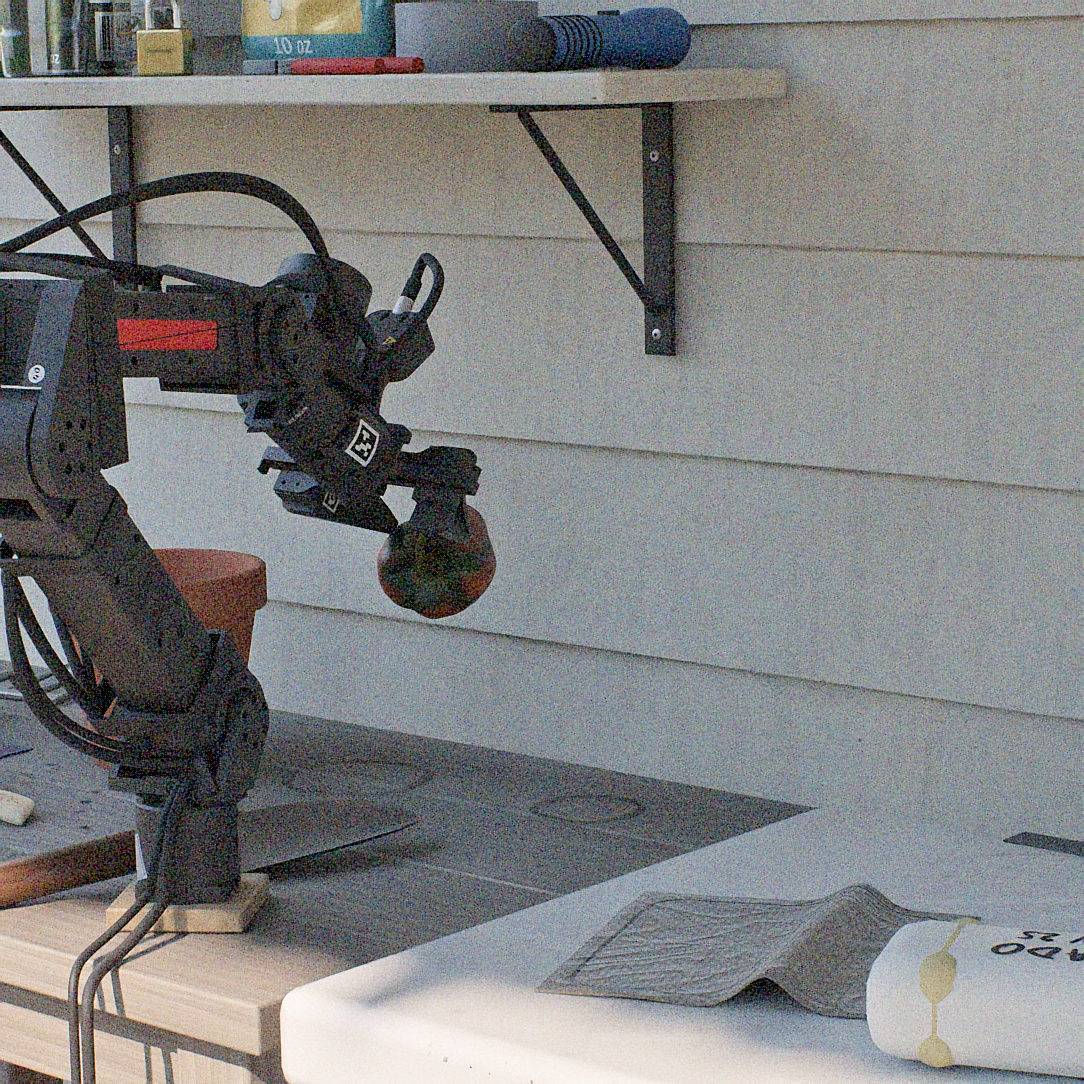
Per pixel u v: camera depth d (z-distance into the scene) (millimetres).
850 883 1748
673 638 2150
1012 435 1944
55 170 2521
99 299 1610
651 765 2184
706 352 2101
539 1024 1505
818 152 2016
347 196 2303
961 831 1859
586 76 1874
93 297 1606
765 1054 1454
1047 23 1896
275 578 2411
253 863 1913
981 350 1955
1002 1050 1405
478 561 2025
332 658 2389
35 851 1965
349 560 2356
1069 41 1886
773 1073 1427
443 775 2152
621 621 2180
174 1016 1684
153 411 2492
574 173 2155
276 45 2214
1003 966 1409
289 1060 1568
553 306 2189
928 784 2028
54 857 1839
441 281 1938
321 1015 1550
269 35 2220
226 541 2445
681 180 2093
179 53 2171
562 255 2181
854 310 2018
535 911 1702
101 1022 1787
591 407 2172
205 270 2426
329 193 2315
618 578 2179
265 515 2414
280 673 2429
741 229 2062
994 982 1403
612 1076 1432
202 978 1688
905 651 2021
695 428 2112
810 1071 1429
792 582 2078
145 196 1685
